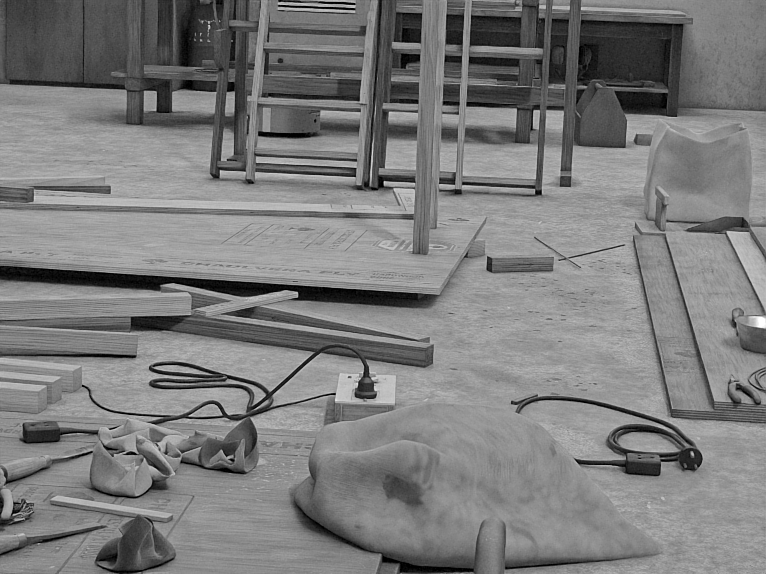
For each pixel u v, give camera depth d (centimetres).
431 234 514.7
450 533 251.5
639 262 509.3
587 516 264.2
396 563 253.3
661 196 567.8
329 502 256.7
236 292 452.6
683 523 281.6
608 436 326.5
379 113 651.2
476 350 397.4
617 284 483.1
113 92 1013.8
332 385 361.1
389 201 623.4
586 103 865.5
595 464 309.7
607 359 393.4
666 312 438.7
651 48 1048.8
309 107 652.5
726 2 1039.2
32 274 464.3
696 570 260.3
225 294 426.9
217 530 259.1
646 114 1001.0
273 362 378.9
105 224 510.7
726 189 600.1
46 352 380.3
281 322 411.0
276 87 698.4
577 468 267.7
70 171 670.7
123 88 1037.1
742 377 365.9
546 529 260.1
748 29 1040.8
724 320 422.8
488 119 936.8
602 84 863.5
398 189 593.9
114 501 270.5
